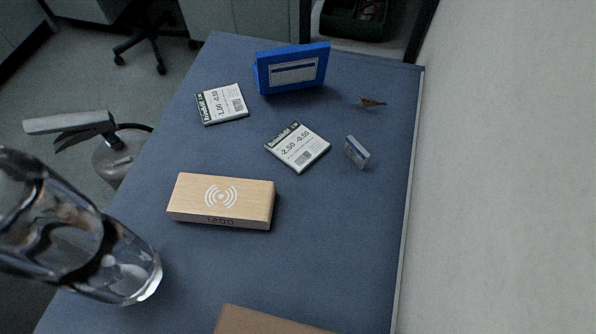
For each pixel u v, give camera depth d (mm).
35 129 664
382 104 502
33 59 1884
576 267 124
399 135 474
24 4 1756
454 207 265
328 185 434
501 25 255
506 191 189
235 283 373
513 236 171
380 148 463
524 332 145
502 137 210
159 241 396
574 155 140
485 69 267
